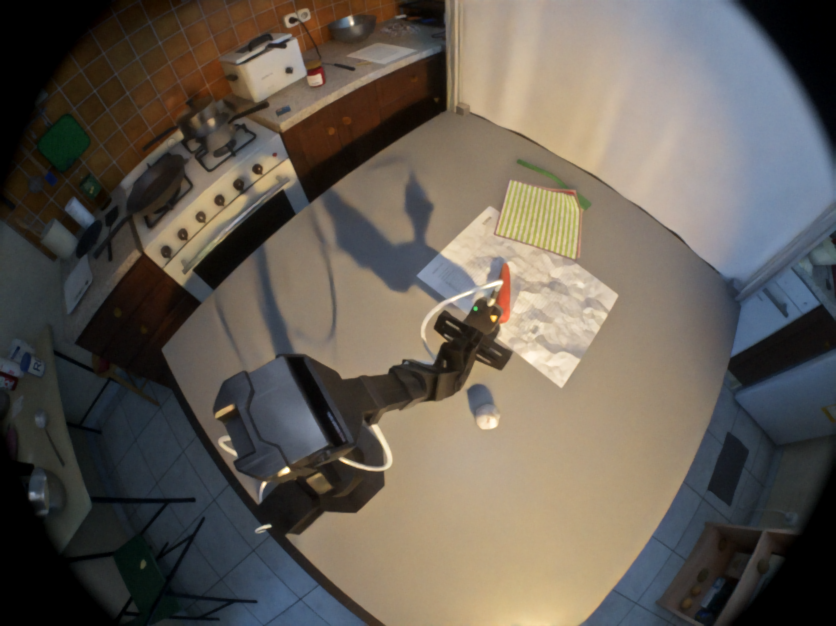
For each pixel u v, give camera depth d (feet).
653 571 3.121
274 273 2.706
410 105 4.477
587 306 2.434
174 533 3.656
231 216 3.316
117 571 2.493
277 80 3.296
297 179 3.775
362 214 2.924
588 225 2.777
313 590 3.427
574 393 2.156
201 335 2.486
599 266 2.586
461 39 2.720
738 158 1.643
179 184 2.703
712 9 0.957
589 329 2.352
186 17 2.307
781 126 1.129
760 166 1.482
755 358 3.373
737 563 2.478
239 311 2.566
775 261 1.773
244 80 3.020
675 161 2.196
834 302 1.790
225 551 3.621
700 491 3.577
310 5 3.511
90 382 4.099
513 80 2.827
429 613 1.537
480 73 3.030
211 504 3.971
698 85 1.502
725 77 1.271
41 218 2.195
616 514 1.740
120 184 3.160
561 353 2.288
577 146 2.943
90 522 2.747
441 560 1.722
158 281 3.006
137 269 2.659
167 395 4.783
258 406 0.814
